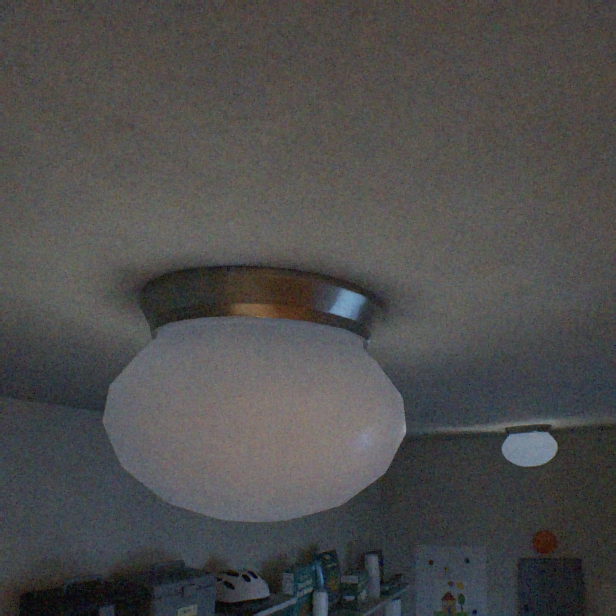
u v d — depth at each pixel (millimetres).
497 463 3012
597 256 308
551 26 139
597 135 190
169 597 1300
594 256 308
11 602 1066
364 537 2926
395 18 139
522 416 1517
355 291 356
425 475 3175
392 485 3243
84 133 187
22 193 229
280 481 290
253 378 287
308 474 293
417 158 209
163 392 289
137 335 506
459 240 287
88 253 302
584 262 318
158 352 320
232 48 150
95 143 194
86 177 218
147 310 365
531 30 141
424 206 249
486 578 2810
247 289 325
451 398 1013
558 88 165
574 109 176
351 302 357
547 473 2870
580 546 2660
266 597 1595
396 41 148
